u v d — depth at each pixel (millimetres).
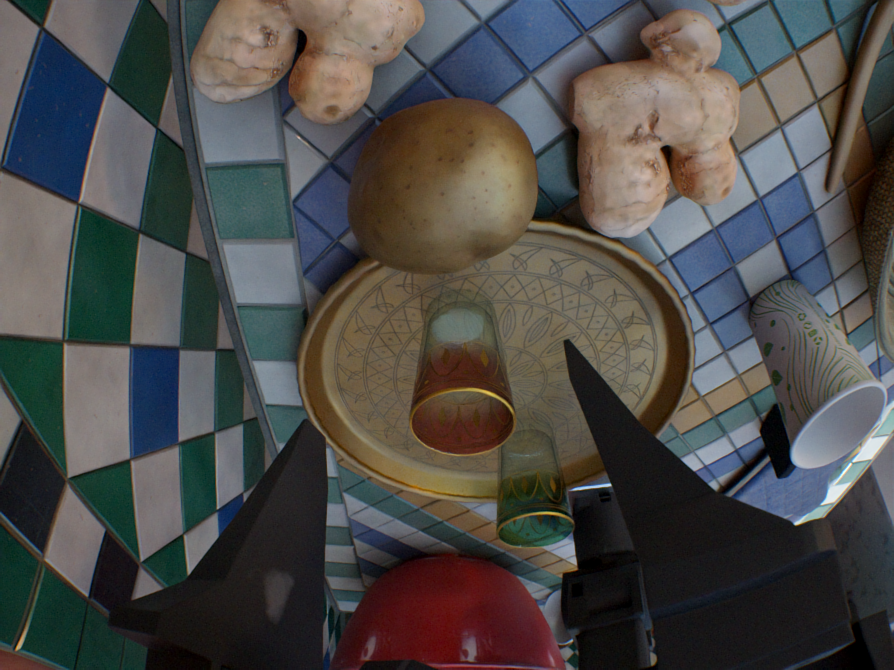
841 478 503
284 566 129
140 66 245
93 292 239
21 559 159
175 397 347
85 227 224
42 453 190
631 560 405
